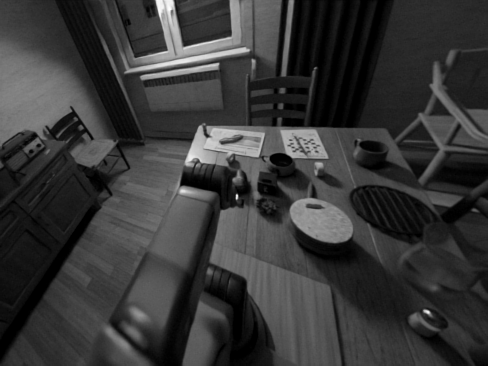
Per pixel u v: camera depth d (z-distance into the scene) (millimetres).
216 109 1910
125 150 2686
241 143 1098
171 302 147
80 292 1468
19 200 1303
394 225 622
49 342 1294
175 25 1739
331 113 1386
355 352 470
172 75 1905
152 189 1998
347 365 460
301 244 664
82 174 1748
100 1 1870
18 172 1354
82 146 2351
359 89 1259
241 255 689
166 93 2064
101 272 1530
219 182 243
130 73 2186
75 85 2248
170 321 138
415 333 462
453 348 433
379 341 470
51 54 1991
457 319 458
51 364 1204
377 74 1293
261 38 1463
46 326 1371
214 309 291
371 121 1465
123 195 2068
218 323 267
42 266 1448
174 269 167
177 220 208
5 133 1653
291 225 665
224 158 1063
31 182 1368
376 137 866
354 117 1352
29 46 1806
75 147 2265
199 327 258
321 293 556
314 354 481
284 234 702
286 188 826
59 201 1559
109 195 2136
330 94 1351
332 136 944
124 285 1405
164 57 1977
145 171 2236
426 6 1043
